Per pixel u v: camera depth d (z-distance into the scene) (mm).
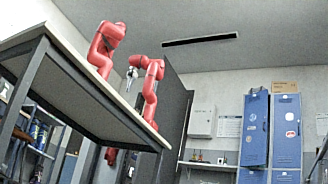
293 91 2722
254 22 2806
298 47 2929
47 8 3183
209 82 3837
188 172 3275
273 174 2324
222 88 3673
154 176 1550
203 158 3276
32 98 1330
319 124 2711
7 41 898
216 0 2680
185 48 3572
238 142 3153
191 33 3264
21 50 843
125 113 1255
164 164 3045
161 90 3021
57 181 5850
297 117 2477
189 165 3148
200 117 3436
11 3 2614
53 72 1050
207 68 3870
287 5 2438
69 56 893
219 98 3615
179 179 3271
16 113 674
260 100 2694
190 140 3503
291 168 2258
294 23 2619
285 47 3006
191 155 3380
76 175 4174
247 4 2606
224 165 2845
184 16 3023
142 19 3243
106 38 1579
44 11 3136
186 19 3061
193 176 3214
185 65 3943
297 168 2225
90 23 3544
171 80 3293
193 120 3465
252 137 2572
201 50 3523
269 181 2310
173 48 3638
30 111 2850
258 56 3314
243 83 3543
